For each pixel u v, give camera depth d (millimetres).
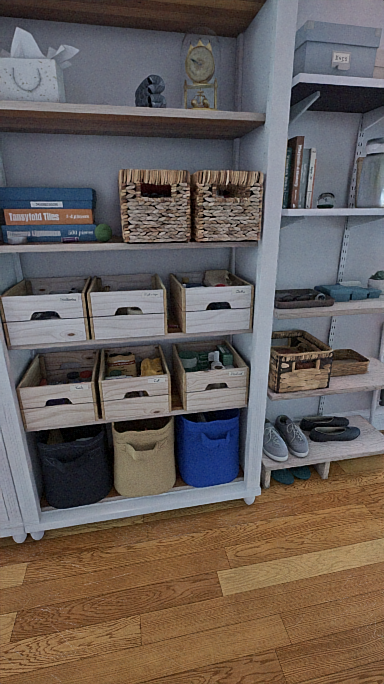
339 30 994
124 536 1317
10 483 1178
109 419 1203
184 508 1440
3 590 1132
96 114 910
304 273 1537
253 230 1037
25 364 1267
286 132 966
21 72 884
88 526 1359
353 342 1717
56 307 1038
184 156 1239
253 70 1064
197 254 1369
